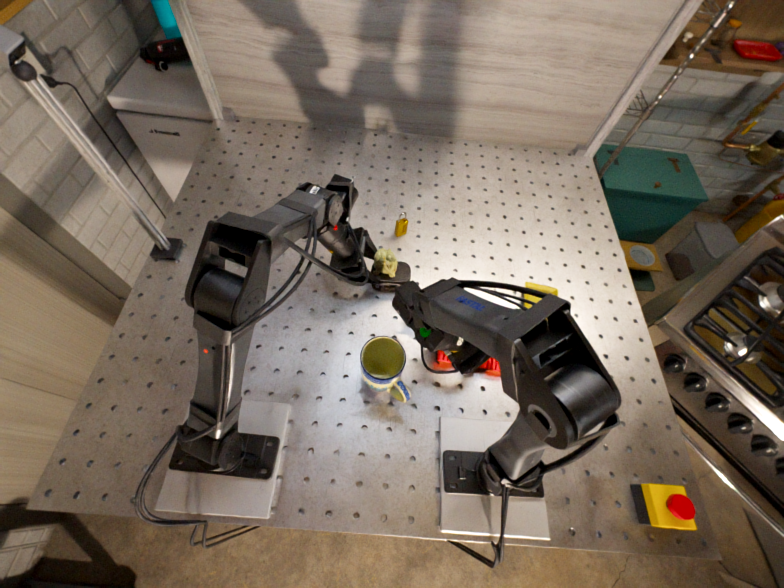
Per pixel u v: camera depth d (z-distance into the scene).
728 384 0.898
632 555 1.403
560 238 0.994
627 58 0.933
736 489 0.958
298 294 0.853
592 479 0.697
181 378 0.738
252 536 1.351
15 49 0.478
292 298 0.847
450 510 0.644
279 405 0.713
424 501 0.659
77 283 1.294
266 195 0.999
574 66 0.958
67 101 1.177
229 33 0.944
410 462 0.690
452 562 1.353
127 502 0.628
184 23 0.904
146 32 1.495
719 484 1.040
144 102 1.254
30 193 1.091
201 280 0.443
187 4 0.892
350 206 0.712
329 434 0.705
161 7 1.283
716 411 0.951
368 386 0.707
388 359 0.740
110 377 0.730
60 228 1.203
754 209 2.313
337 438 0.702
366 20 0.897
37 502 0.619
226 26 0.930
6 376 1.080
